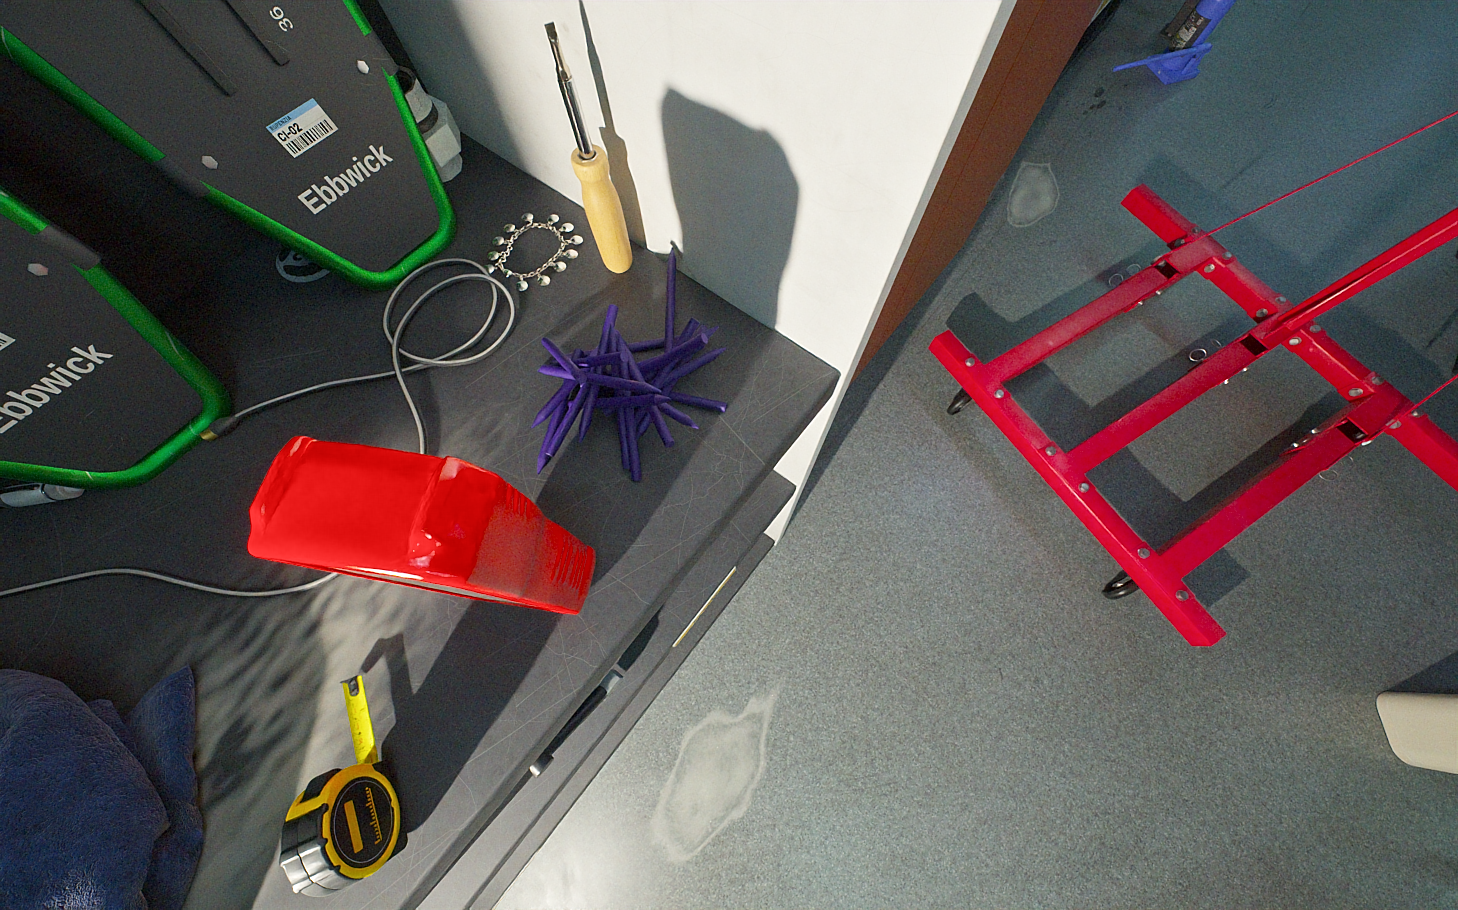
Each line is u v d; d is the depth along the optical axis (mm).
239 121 320
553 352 380
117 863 258
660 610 636
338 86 347
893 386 1234
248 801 303
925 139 226
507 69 379
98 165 351
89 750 279
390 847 280
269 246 448
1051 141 1532
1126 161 1507
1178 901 885
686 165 337
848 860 900
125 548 355
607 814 921
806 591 1062
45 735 272
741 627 1036
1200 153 1521
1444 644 1039
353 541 165
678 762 951
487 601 329
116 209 370
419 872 292
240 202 339
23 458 320
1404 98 1617
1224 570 1087
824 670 1009
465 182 477
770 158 289
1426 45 1710
